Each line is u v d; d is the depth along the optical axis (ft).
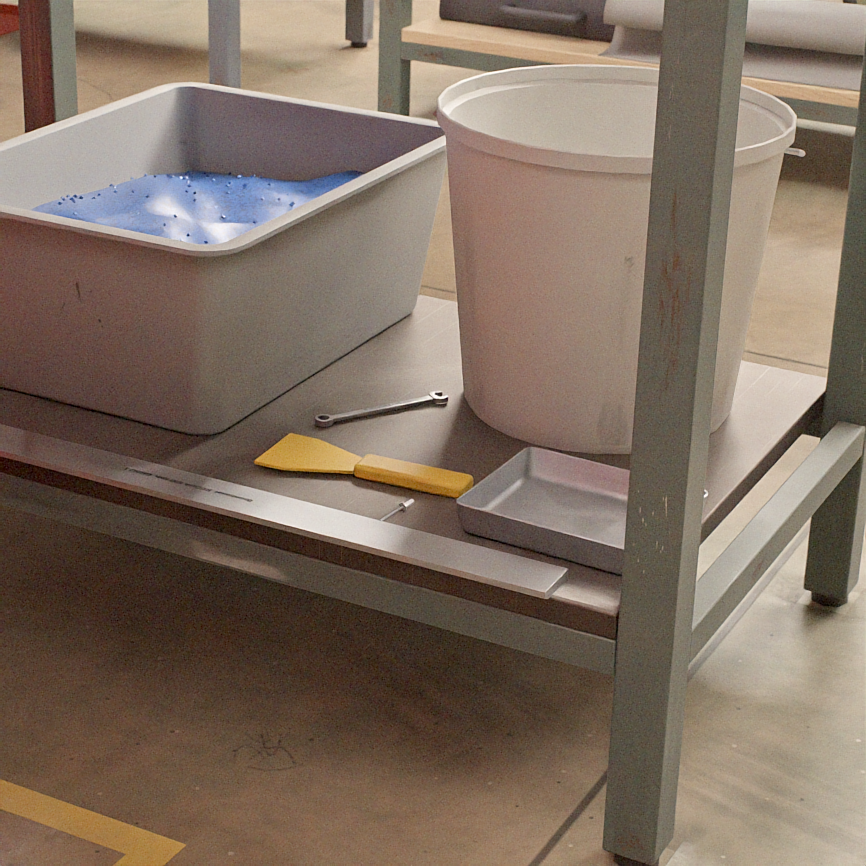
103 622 5.687
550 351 5.117
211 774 5.003
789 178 9.917
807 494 5.203
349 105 10.967
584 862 4.711
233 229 5.774
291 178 6.281
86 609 5.753
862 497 5.753
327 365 5.724
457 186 5.167
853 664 5.587
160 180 5.941
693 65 3.920
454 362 5.790
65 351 5.325
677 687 4.504
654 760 4.529
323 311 5.569
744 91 5.477
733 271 5.102
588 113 5.667
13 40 12.148
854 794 5.001
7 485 5.182
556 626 4.533
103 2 13.202
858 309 5.513
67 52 6.568
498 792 4.966
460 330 5.409
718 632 5.731
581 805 4.924
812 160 10.223
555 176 4.888
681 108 3.962
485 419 5.378
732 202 4.980
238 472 5.069
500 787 4.986
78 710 5.258
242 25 12.693
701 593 4.688
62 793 4.910
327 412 5.433
